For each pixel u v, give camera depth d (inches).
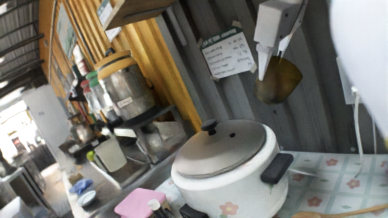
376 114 3.33
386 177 14.54
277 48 22.57
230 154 15.65
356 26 3.05
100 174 41.77
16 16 90.04
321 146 23.41
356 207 14.00
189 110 39.93
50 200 131.58
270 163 15.55
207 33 28.46
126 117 34.94
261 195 15.29
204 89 34.72
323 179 18.85
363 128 18.76
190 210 17.29
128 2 20.90
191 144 19.30
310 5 17.87
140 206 23.47
